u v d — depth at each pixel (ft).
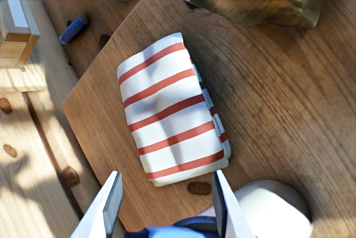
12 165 0.841
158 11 0.785
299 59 0.594
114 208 0.380
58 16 1.361
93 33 1.220
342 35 0.536
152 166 0.752
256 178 0.664
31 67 1.085
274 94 0.630
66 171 0.986
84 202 0.951
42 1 1.450
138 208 0.871
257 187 0.588
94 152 0.961
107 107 0.913
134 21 0.833
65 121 1.102
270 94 0.635
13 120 0.942
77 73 1.291
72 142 1.064
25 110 1.004
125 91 0.781
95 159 0.961
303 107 0.596
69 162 1.001
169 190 0.802
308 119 0.592
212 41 0.704
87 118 0.969
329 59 0.557
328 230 0.568
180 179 0.728
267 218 0.460
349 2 0.517
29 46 0.970
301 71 0.593
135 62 0.756
